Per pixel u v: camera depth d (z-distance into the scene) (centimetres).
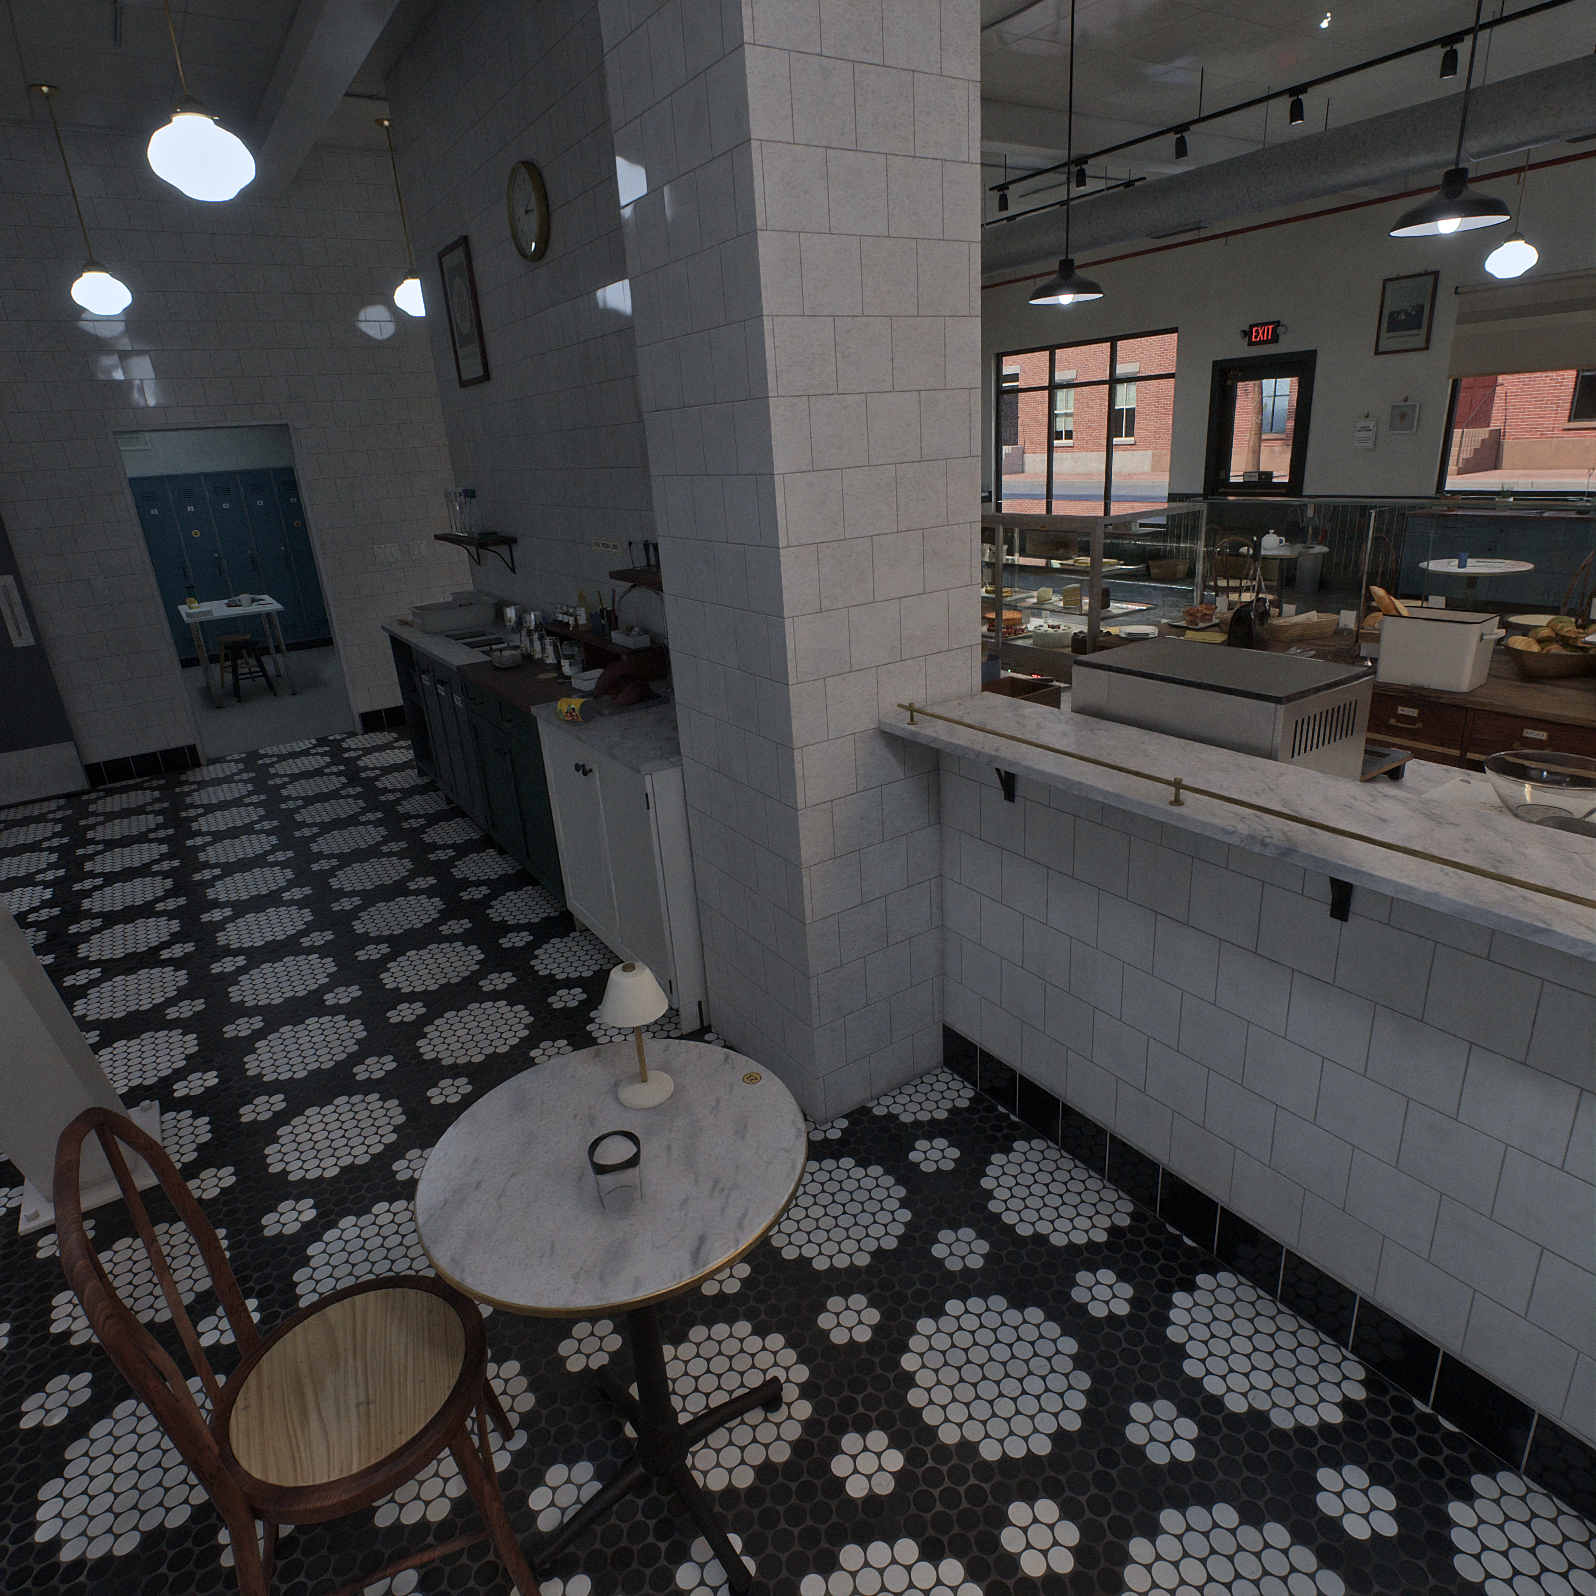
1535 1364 167.1
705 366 225.8
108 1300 118.4
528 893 427.0
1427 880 145.7
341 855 482.3
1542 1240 161.1
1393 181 836.8
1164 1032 218.6
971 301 230.0
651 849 296.1
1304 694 200.2
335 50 386.5
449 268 486.1
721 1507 176.4
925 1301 215.2
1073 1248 226.3
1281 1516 169.1
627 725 325.9
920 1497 175.9
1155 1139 228.8
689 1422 182.2
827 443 218.3
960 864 264.7
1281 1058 194.7
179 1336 219.0
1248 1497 172.3
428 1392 150.1
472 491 508.4
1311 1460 177.7
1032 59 535.2
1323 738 208.6
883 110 205.6
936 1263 224.7
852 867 254.0
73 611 588.6
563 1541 167.3
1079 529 459.4
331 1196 257.8
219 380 599.4
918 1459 182.4
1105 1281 217.1
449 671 454.5
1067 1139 254.0
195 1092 305.0
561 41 338.7
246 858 486.5
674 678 280.1
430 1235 140.7
